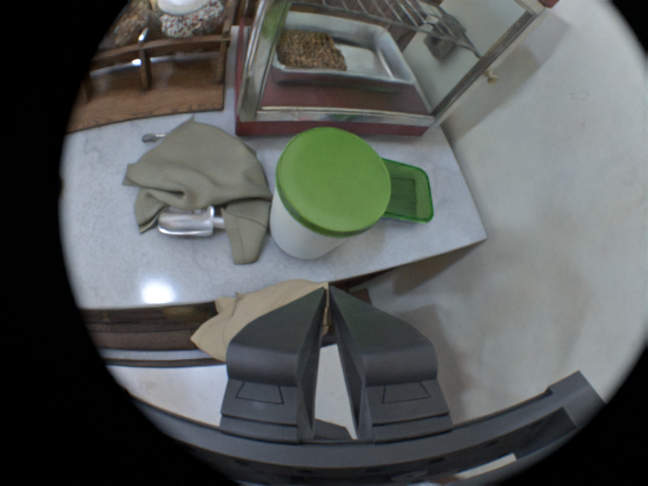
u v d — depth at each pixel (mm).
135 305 269
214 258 361
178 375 343
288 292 167
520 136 543
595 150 391
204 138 406
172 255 330
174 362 830
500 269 618
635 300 307
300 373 63
